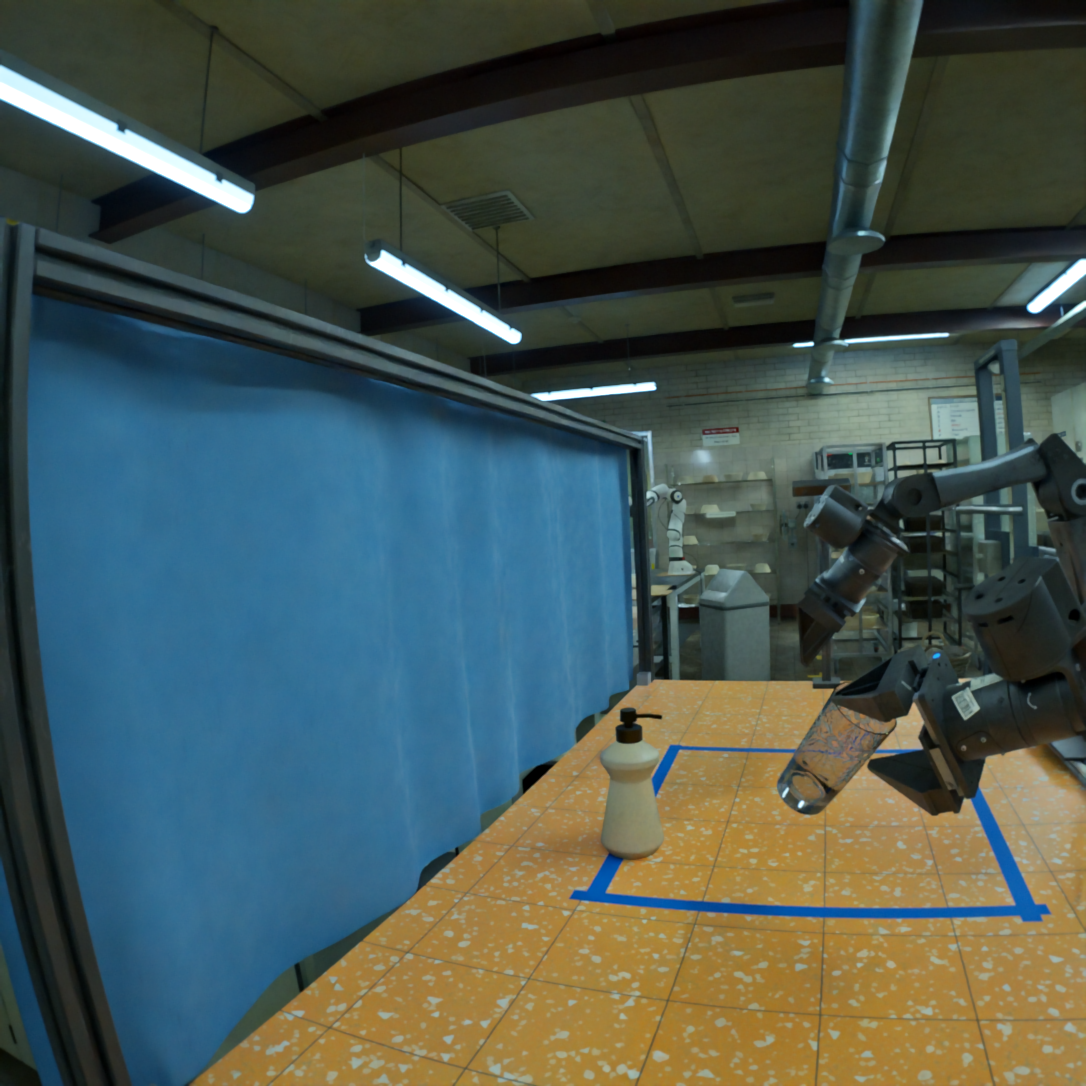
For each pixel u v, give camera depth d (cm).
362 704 66.1
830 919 60.1
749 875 70.7
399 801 69.9
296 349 54.6
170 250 357.0
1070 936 49.8
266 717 56.1
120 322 43.6
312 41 214.5
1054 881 59.1
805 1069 40.8
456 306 340.0
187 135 262.6
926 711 48.2
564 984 53.9
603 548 149.1
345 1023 48.3
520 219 384.2
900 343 722.8
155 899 41.1
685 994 51.4
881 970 51.0
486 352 713.5
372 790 66.2
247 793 53.6
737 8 207.8
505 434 104.7
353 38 216.0
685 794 95.1
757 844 77.9
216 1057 93.9
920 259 416.9
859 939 56.1
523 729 108.4
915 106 264.9
